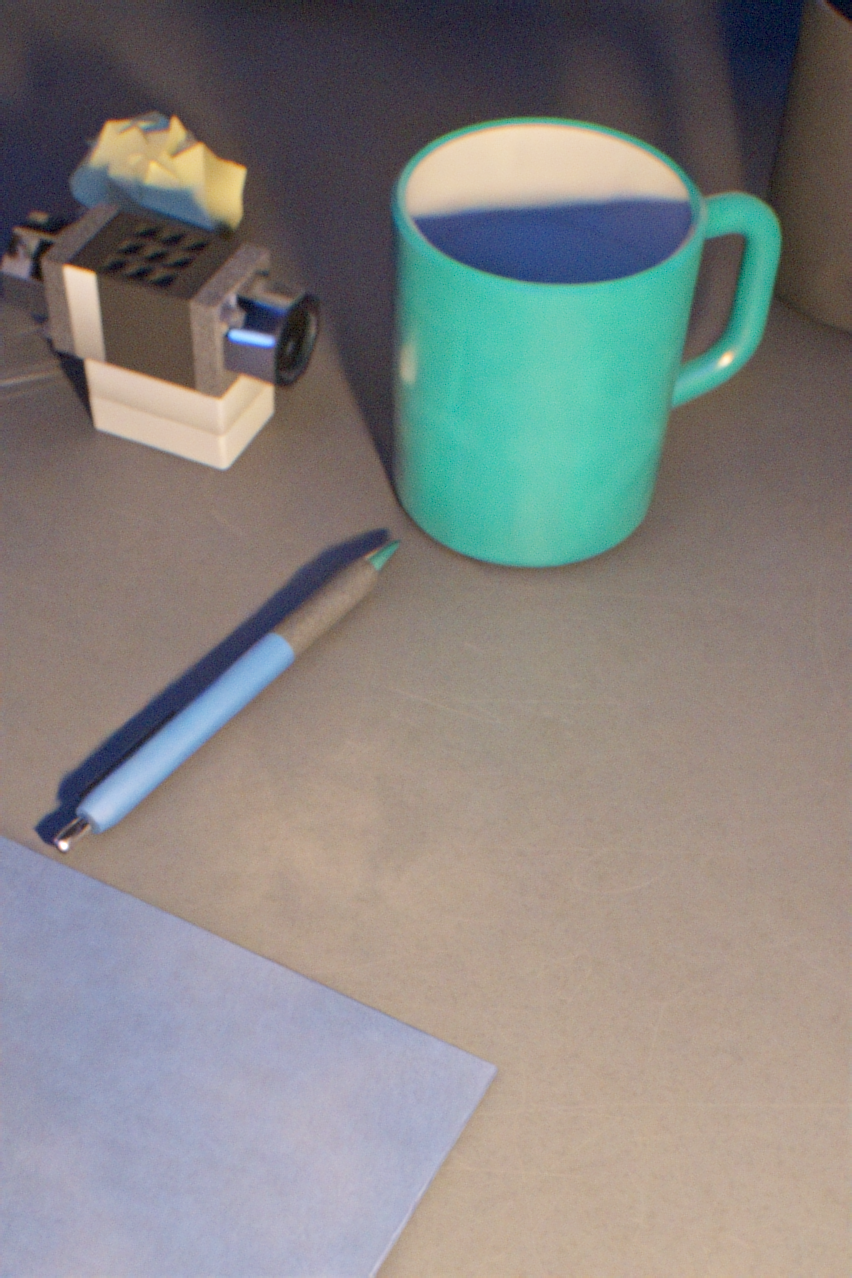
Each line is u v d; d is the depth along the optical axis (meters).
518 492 0.478
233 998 0.429
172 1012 0.427
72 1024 0.426
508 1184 0.408
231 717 0.478
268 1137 0.411
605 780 0.467
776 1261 0.399
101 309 0.495
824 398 0.547
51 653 0.489
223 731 0.475
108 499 0.521
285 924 0.444
